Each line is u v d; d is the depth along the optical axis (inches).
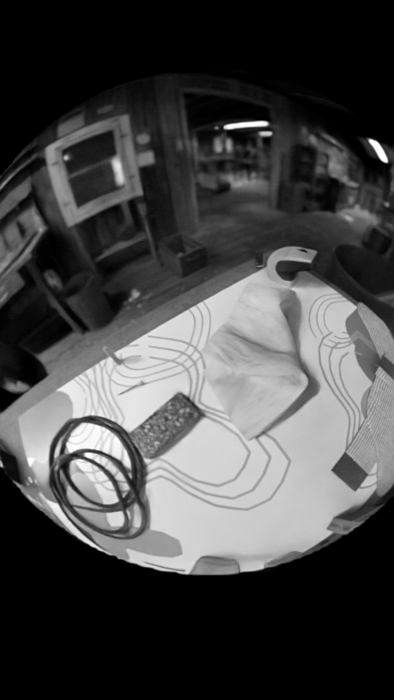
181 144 52.53
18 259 24.25
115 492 6.12
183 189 71.31
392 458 4.59
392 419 6.43
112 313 56.20
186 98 57.83
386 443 5.57
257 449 7.77
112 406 9.65
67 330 54.11
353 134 58.26
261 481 6.59
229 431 8.56
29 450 6.41
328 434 7.54
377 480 4.10
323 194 107.82
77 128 22.49
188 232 89.76
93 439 8.19
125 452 7.86
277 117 54.95
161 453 7.92
